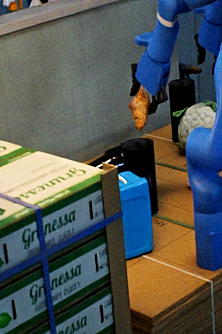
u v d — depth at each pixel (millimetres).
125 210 2278
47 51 2973
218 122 2104
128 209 2281
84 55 3103
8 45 2845
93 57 3137
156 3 3337
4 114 2879
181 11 2374
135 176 2324
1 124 2876
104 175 1849
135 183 2280
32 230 1728
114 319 1945
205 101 2965
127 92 3295
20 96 2917
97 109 3192
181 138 2989
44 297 1782
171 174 2871
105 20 3152
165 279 2195
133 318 2082
